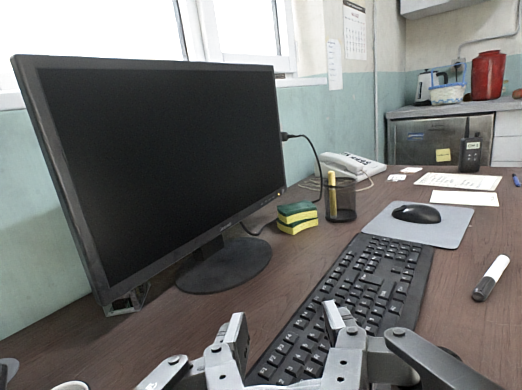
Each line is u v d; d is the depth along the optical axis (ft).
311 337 1.218
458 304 1.377
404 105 7.767
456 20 6.613
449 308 1.361
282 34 3.975
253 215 2.875
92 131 1.201
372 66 5.628
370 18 5.330
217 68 1.775
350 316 0.514
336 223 2.439
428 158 6.112
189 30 2.831
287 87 3.500
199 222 1.738
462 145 3.184
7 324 1.591
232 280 1.774
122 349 1.390
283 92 3.418
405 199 2.739
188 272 1.912
